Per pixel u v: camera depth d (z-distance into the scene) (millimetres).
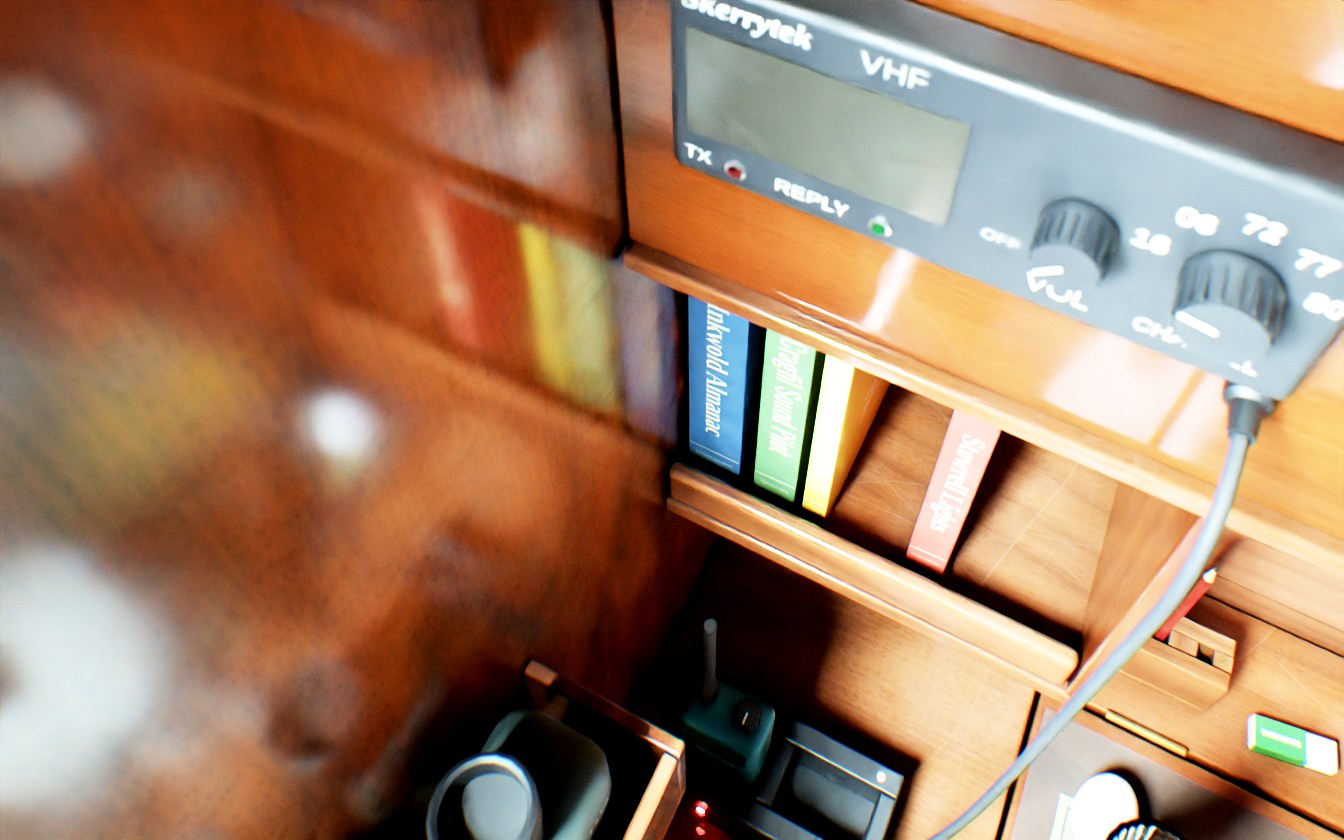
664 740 553
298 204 271
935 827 833
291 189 267
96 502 244
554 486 519
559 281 439
